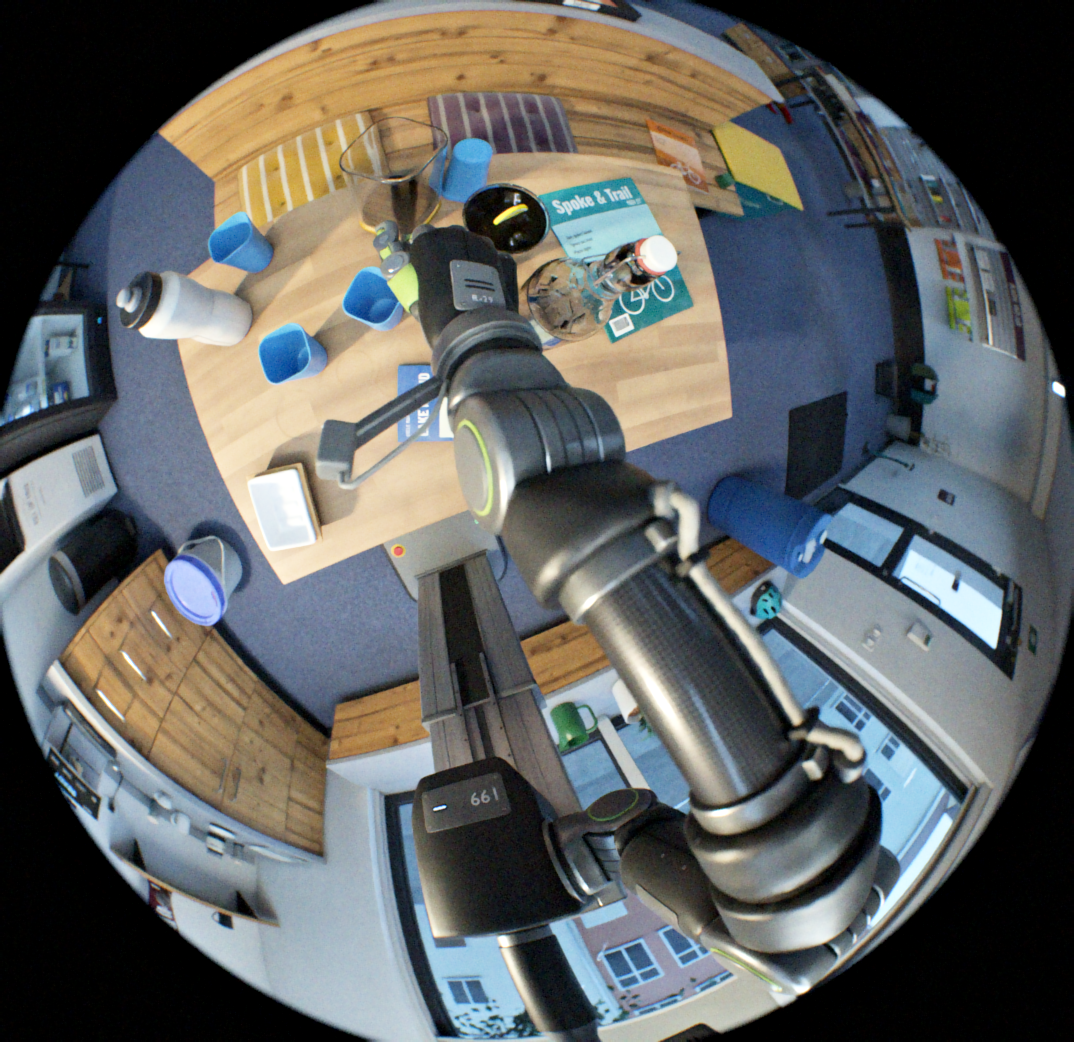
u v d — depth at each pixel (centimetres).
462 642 74.7
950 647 65.9
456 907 15.5
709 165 54.7
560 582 10.3
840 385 180.7
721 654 8.0
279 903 41.9
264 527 36.5
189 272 48.9
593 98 37.6
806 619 139.4
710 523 178.1
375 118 29.2
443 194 29.3
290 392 35.1
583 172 32.5
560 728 115.7
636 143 48.7
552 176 32.0
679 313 47.8
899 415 241.3
